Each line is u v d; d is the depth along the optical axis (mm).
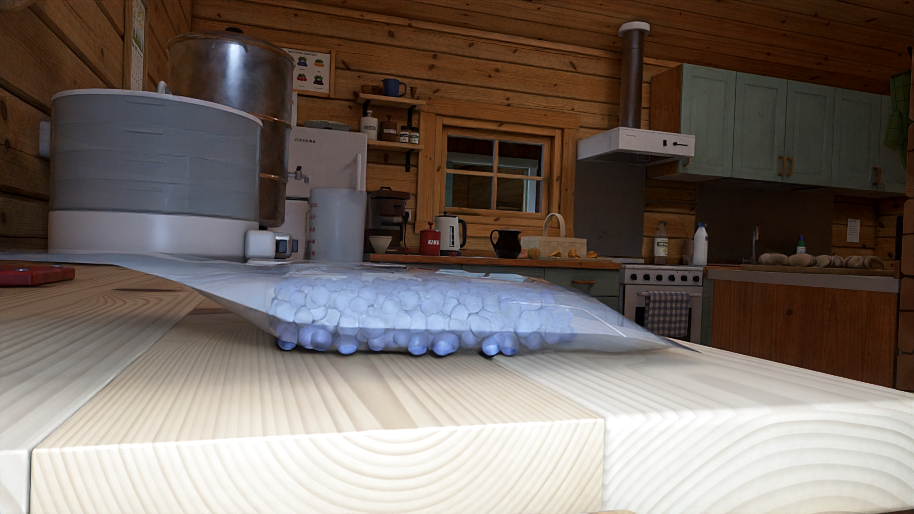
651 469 150
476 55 3496
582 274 3092
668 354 249
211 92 1284
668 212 3937
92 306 344
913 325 1260
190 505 117
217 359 201
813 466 166
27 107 1037
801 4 3506
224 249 957
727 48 3825
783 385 194
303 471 124
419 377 185
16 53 985
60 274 521
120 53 1654
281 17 3160
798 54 3941
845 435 169
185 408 140
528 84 3601
